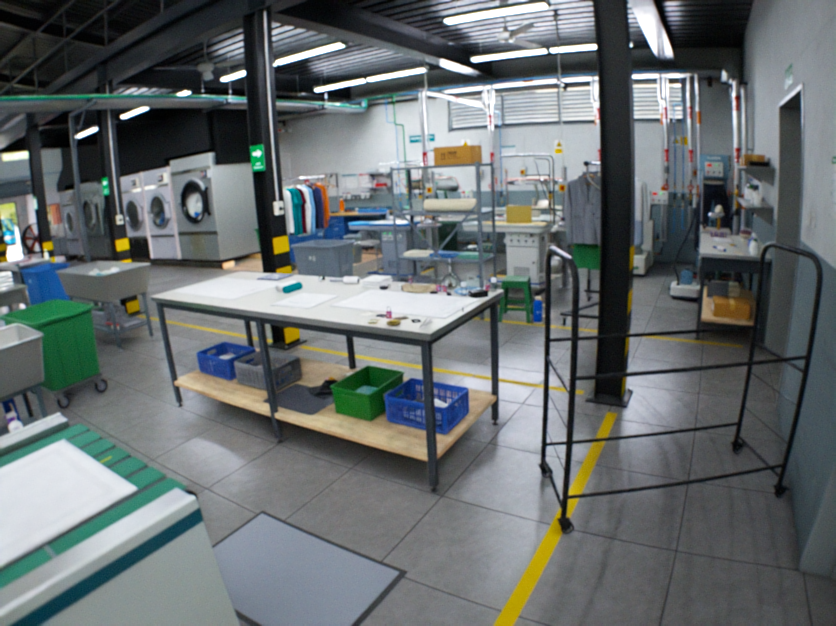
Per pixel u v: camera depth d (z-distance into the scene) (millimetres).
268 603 1873
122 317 5520
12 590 768
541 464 2666
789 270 3780
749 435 2841
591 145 8385
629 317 3379
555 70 8309
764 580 1716
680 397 3464
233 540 2263
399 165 10409
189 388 3614
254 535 2305
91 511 1071
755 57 4902
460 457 2961
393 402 2919
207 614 1147
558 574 1980
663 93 7315
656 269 7748
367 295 3121
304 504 2571
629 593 1814
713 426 2614
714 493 2356
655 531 2157
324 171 11429
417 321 2521
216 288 3626
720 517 2167
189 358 4877
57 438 1441
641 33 6494
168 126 10009
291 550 2204
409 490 2666
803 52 2436
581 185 4818
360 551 2208
